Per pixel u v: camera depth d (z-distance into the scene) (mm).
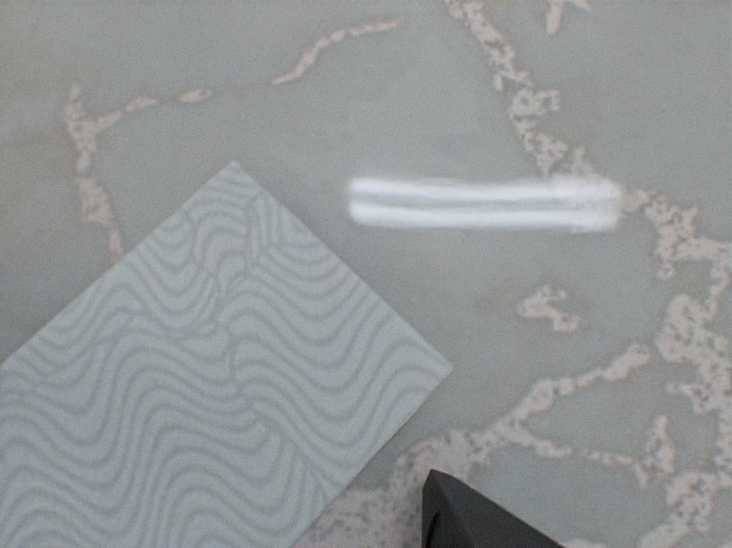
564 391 125
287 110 136
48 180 128
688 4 149
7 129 130
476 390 124
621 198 136
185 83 136
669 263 133
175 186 130
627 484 121
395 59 140
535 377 125
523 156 137
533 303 129
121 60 136
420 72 140
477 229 132
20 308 122
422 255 130
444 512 98
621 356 127
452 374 124
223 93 136
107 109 133
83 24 137
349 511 117
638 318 129
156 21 139
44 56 135
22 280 123
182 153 132
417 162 135
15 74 133
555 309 129
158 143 132
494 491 119
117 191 129
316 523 116
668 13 148
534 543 90
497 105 139
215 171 131
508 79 141
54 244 125
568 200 135
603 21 147
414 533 116
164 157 131
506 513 101
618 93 142
